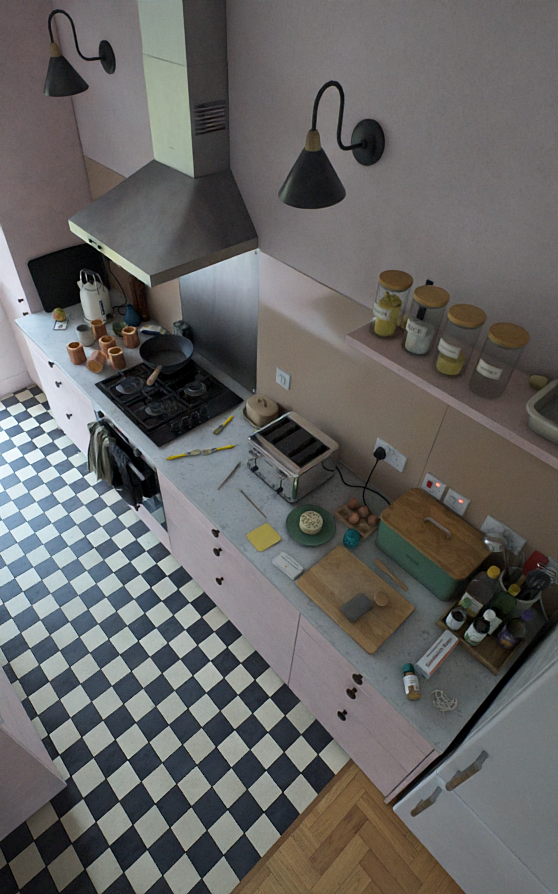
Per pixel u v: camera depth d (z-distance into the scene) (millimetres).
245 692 2479
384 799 2194
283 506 2129
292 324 2109
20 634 2645
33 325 2991
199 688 2486
